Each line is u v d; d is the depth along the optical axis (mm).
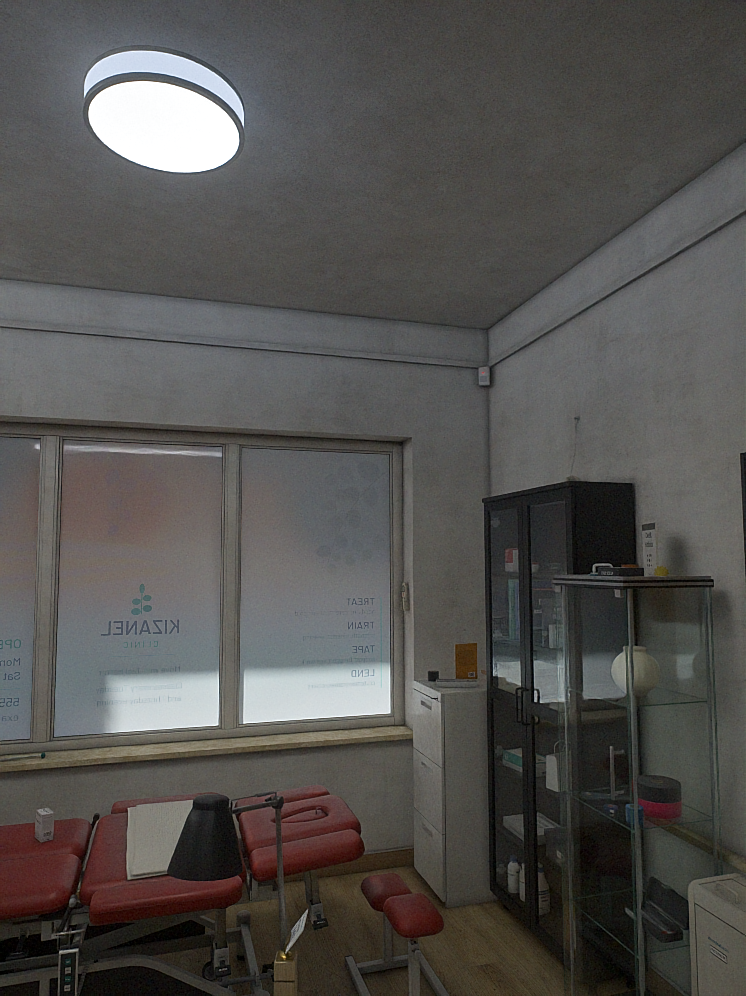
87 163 2456
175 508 3800
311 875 2477
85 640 3617
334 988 2721
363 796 3787
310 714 3931
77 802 3372
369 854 3761
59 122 2227
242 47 1906
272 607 3914
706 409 2489
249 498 3922
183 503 3814
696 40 1885
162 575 3753
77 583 3626
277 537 3952
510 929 3155
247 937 2816
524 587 3111
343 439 4084
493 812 3367
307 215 2828
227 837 1109
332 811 2779
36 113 2182
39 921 2258
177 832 2598
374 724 4009
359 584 4073
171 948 2794
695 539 2528
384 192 2654
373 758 3819
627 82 2049
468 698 3464
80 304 3549
